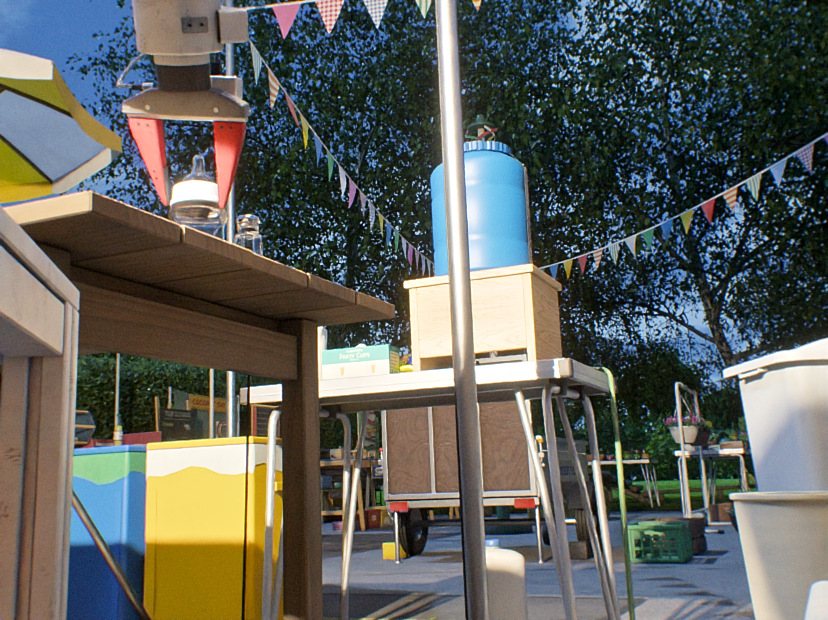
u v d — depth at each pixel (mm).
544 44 12898
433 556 5967
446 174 1828
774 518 1728
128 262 1090
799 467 2353
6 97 4402
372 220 8337
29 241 529
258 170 14814
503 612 2365
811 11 11218
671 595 3635
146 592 2625
